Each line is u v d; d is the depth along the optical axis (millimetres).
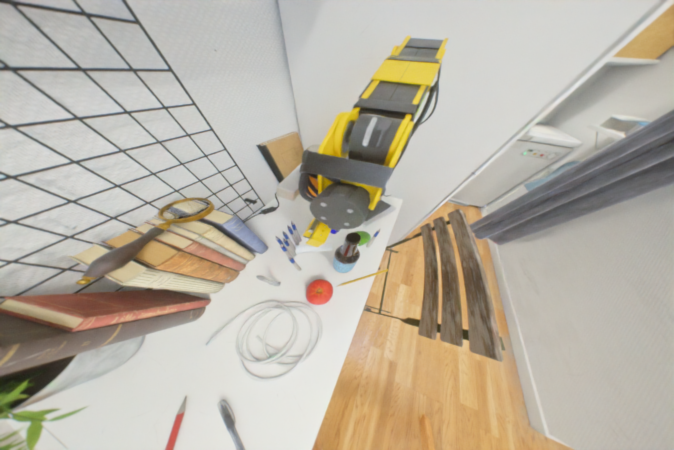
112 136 227
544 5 233
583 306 657
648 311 520
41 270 226
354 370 707
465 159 448
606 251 673
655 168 550
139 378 259
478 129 381
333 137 149
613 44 245
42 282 217
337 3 296
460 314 303
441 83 337
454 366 739
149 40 207
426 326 338
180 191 333
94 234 255
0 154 170
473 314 277
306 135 564
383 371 711
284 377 271
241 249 359
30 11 153
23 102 168
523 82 299
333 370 281
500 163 1209
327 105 455
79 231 240
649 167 559
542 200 792
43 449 209
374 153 149
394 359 743
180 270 247
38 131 181
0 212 183
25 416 132
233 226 292
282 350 290
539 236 960
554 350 673
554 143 1005
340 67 373
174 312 271
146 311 226
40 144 175
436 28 282
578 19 233
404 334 815
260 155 472
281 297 360
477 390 688
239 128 380
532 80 293
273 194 612
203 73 280
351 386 671
